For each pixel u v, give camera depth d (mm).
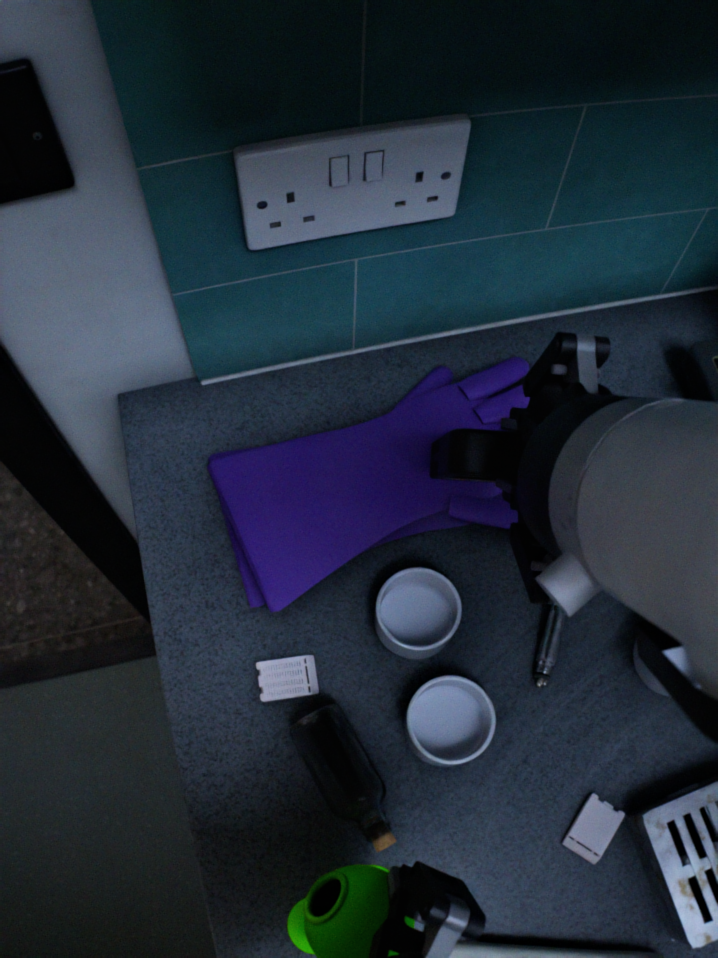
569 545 264
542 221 556
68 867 1281
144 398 630
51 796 1332
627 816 504
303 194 462
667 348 670
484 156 480
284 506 573
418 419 608
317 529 567
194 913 1260
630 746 526
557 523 270
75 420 650
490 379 624
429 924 300
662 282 673
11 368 548
